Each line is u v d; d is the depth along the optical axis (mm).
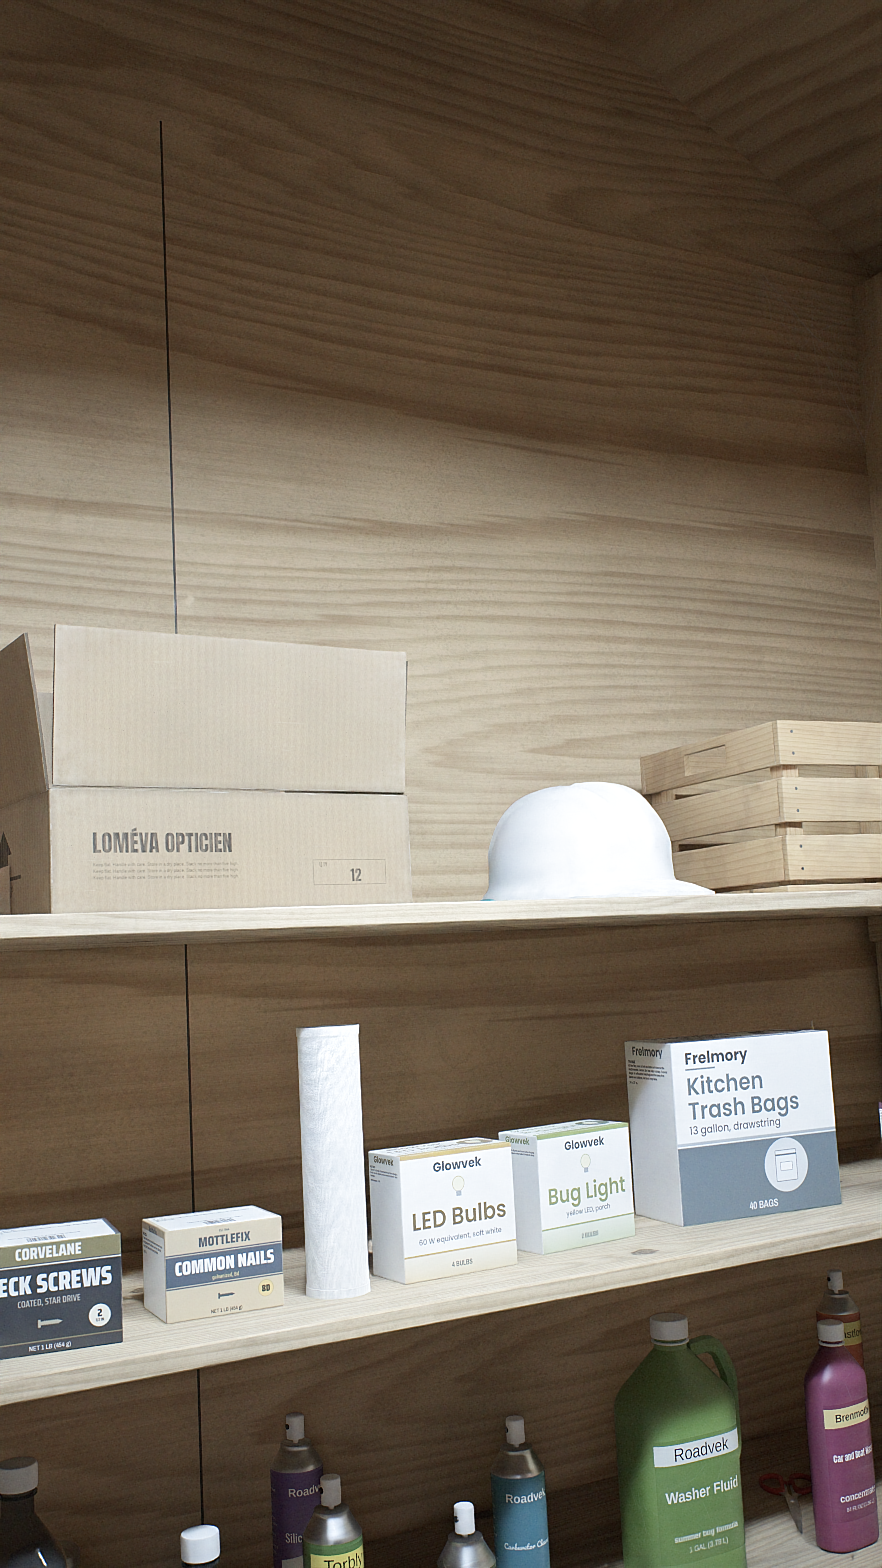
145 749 1329
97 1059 1657
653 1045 1667
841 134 2246
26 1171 1603
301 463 1886
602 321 2162
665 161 2266
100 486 1749
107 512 1749
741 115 2281
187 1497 1641
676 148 2281
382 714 1463
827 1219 1613
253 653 1389
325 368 1922
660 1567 1537
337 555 1893
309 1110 1378
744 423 2275
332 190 1963
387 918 1349
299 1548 1532
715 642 2187
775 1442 1995
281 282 1907
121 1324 1232
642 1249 1502
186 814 1346
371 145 2004
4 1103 1601
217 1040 1729
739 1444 1632
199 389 1829
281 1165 1747
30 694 1299
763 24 2123
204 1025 1723
